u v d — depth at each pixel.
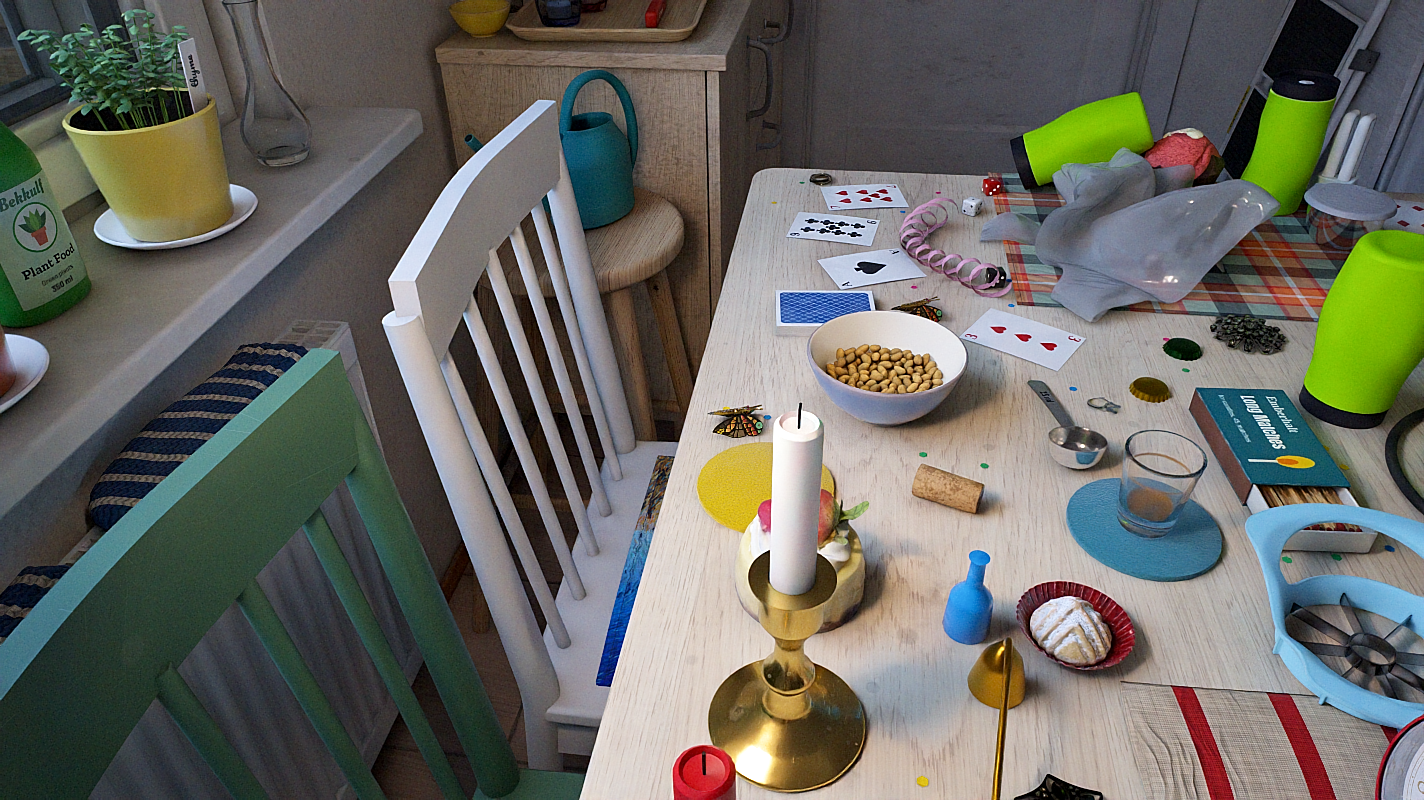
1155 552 0.616
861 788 0.490
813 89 2.650
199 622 0.493
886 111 2.662
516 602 0.805
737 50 1.544
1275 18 2.325
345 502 1.063
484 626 1.531
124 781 0.750
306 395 0.551
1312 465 0.659
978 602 0.550
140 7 0.919
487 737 0.765
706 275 1.544
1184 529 0.633
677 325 1.485
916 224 1.025
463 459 0.722
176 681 0.473
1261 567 0.611
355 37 1.193
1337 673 0.543
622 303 1.236
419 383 0.679
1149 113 2.479
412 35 1.344
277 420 0.530
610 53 1.353
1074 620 0.551
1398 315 0.667
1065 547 0.628
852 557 0.571
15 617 0.671
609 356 1.101
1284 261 0.942
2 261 0.670
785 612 0.444
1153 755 0.498
